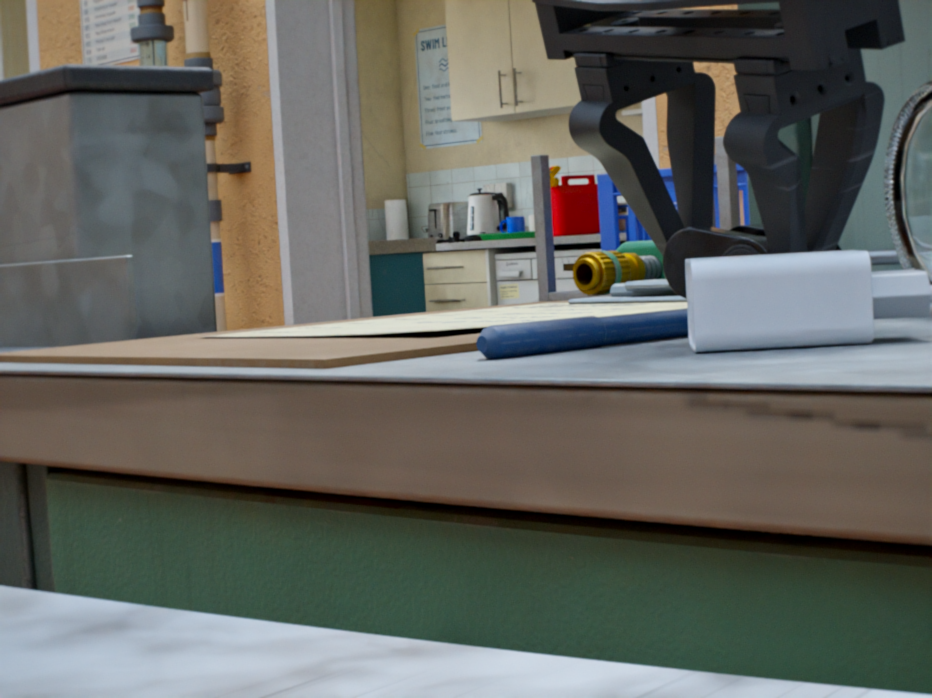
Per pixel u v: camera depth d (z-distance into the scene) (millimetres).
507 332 518
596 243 7689
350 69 3655
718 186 2241
